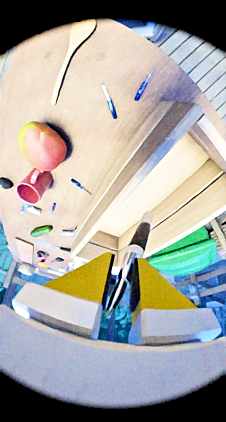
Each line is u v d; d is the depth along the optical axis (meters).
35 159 0.233
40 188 0.324
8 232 0.712
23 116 0.234
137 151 0.206
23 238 0.750
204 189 0.270
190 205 0.289
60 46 0.117
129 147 0.266
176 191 0.353
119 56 0.145
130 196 0.396
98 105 0.232
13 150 0.305
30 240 0.760
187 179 0.327
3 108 0.204
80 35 0.100
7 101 0.193
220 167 0.226
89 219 0.340
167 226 0.337
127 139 0.293
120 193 0.202
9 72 0.135
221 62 0.346
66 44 0.116
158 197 0.391
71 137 0.291
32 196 0.364
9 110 0.213
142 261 0.066
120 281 0.062
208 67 0.418
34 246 0.830
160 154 0.147
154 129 0.175
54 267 1.199
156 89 0.195
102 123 0.264
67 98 0.216
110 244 0.530
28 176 0.311
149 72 0.168
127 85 0.195
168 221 0.341
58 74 0.169
